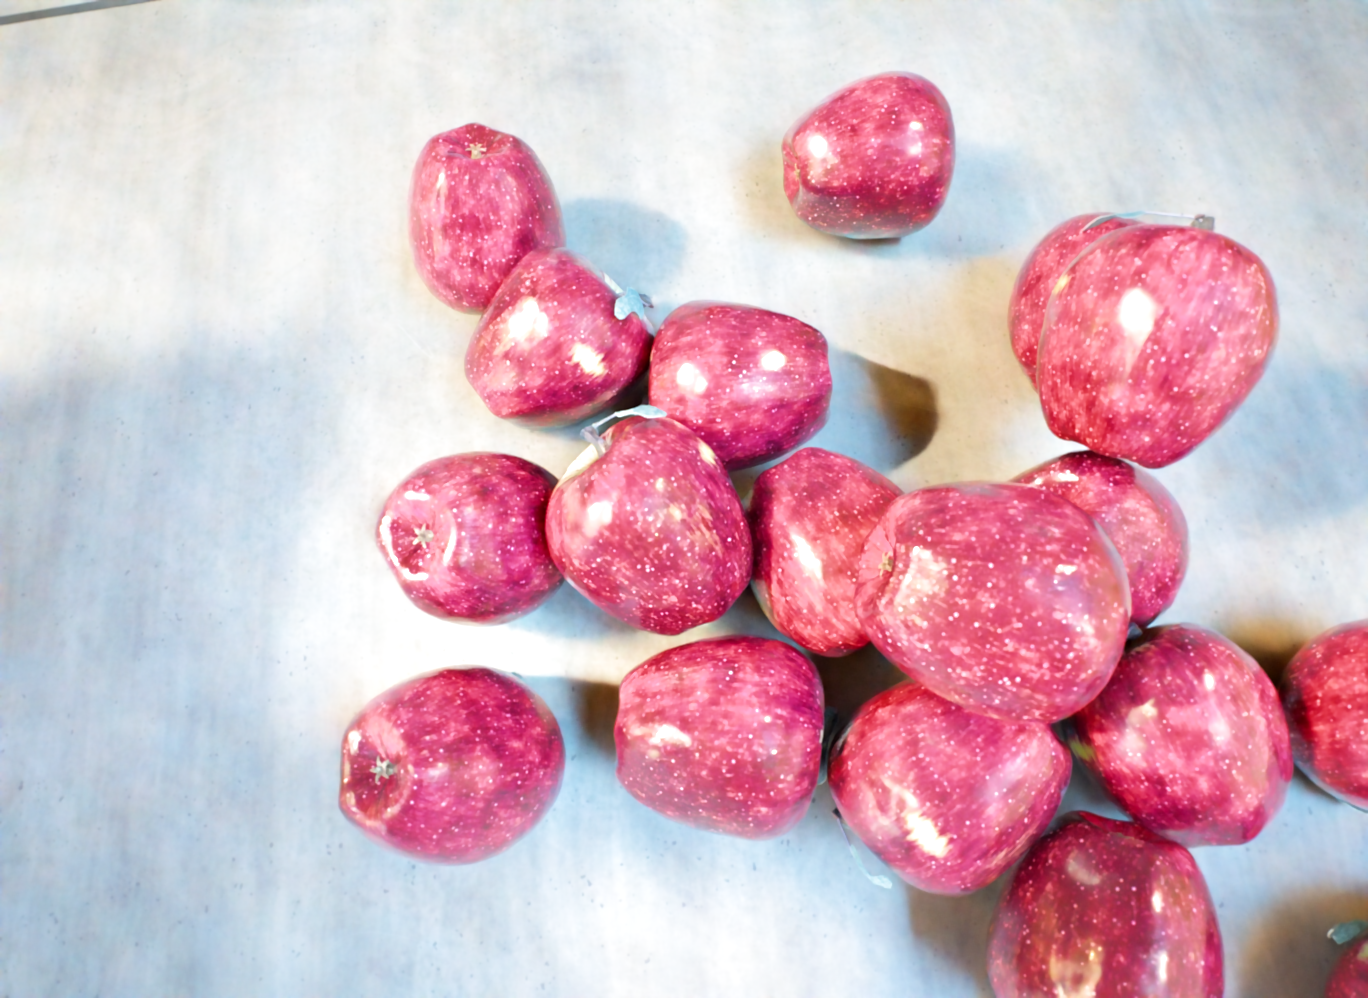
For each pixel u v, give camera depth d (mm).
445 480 289
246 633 355
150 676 351
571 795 328
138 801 335
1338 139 409
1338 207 397
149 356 401
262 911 319
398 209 420
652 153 424
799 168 372
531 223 345
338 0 470
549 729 298
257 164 435
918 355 381
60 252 423
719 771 262
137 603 361
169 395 393
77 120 452
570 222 413
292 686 347
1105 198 403
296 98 448
